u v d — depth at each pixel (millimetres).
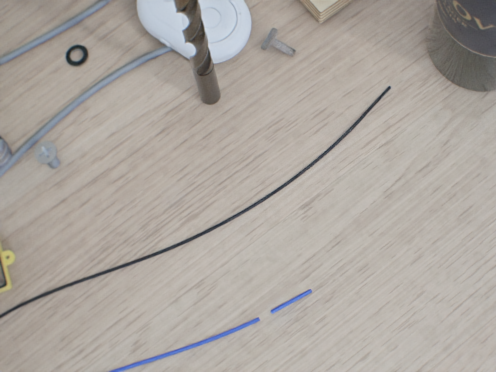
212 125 434
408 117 436
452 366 406
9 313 409
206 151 431
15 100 437
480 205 425
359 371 405
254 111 436
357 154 431
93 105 437
